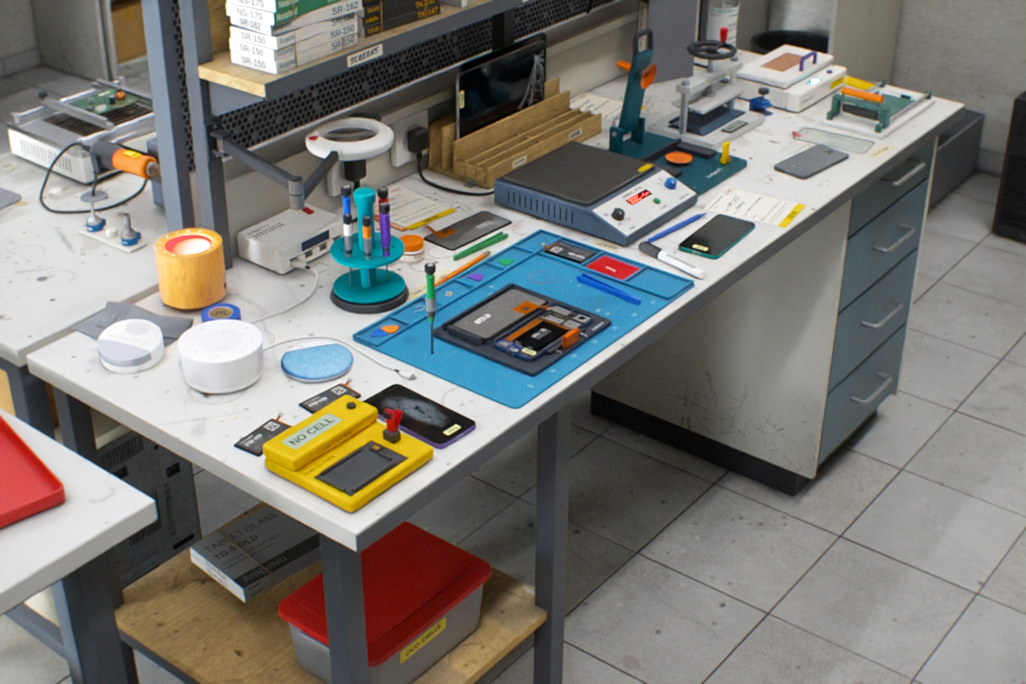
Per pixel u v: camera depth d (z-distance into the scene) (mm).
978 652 2566
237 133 2222
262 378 1928
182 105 2113
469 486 3030
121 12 5199
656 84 2945
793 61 2892
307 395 1890
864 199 2680
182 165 2143
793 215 2381
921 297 3771
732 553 2828
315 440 1726
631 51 2988
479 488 3023
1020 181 3991
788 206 2413
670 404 3097
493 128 2556
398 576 2098
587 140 2673
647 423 3177
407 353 1980
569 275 2185
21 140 2570
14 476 1685
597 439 3185
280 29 1982
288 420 1837
